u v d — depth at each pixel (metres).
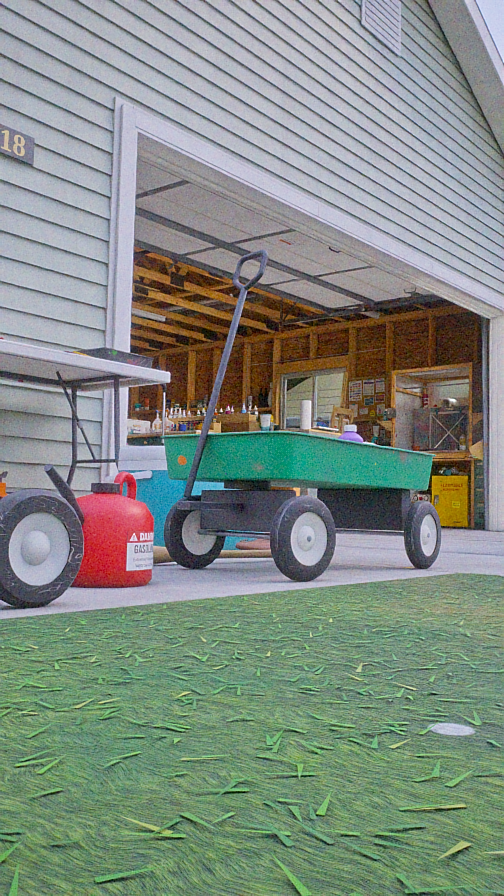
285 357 11.791
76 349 3.949
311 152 5.498
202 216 6.426
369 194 6.065
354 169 5.919
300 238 6.869
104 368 3.227
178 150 4.479
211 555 2.218
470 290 7.250
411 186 6.542
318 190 5.546
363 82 6.026
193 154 4.564
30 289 3.759
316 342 11.410
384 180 6.226
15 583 1.266
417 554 2.354
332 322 11.300
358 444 2.132
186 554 2.161
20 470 3.684
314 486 2.392
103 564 1.629
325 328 11.195
